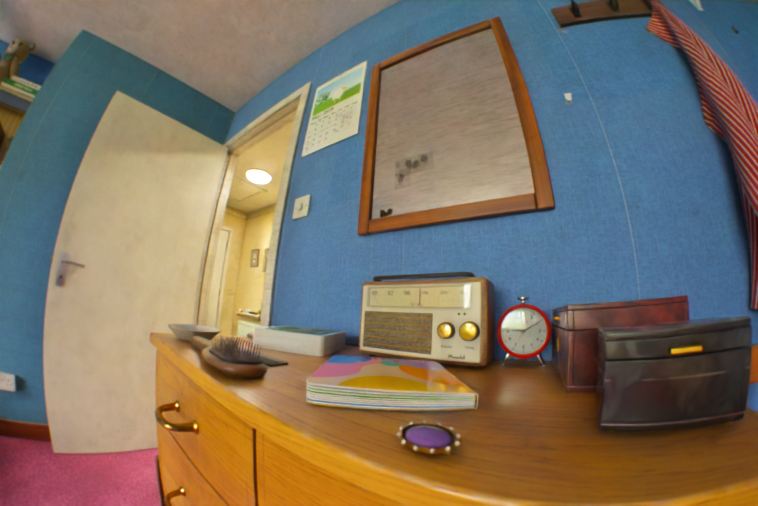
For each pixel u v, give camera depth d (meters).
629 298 0.384
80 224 0.868
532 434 0.150
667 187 0.366
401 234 0.708
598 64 0.480
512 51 0.609
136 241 1.132
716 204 0.291
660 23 0.350
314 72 1.240
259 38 1.211
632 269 0.391
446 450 0.131
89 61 0.859
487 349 0.395
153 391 1.093
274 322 0.922
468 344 0.404
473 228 0.601
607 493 0.068
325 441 0.148
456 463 0.123
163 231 1.271
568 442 0.128
